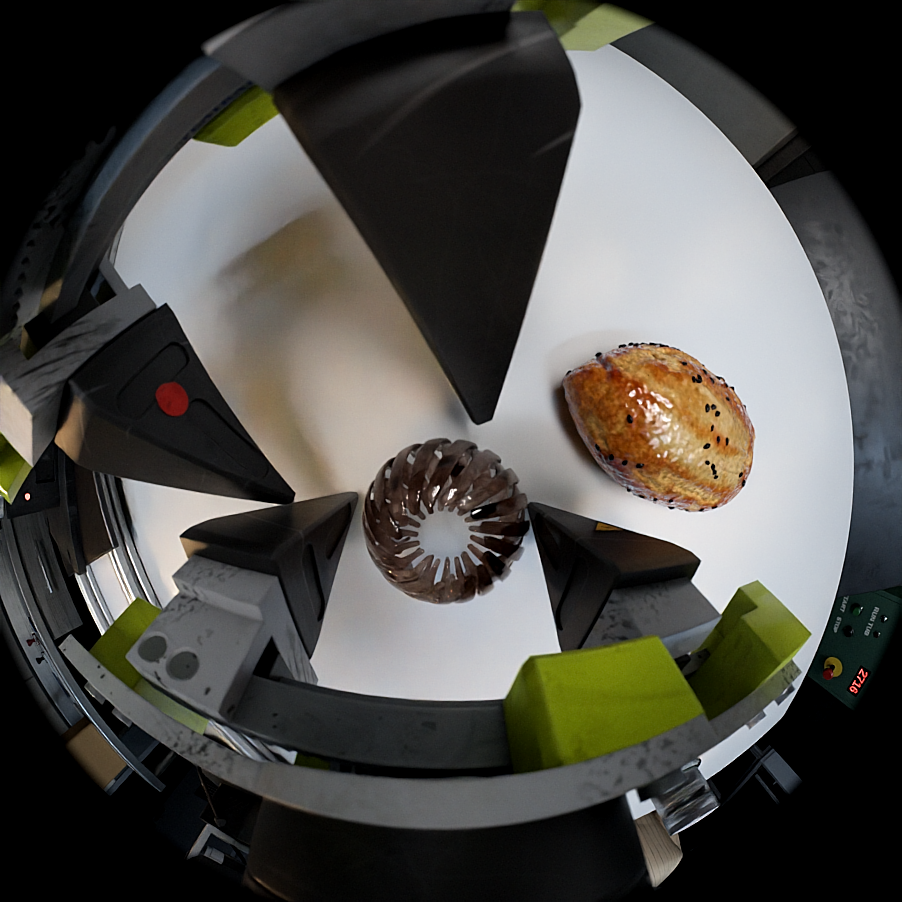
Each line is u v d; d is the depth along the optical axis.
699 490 0.079
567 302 0.106
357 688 0.122
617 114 0.090
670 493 0.082
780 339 0.101
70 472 0.090
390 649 0.119
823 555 0.110
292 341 0.110
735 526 0.111
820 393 0.101
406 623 0.118
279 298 0.109
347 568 0.117
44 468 0.071
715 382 0.072
